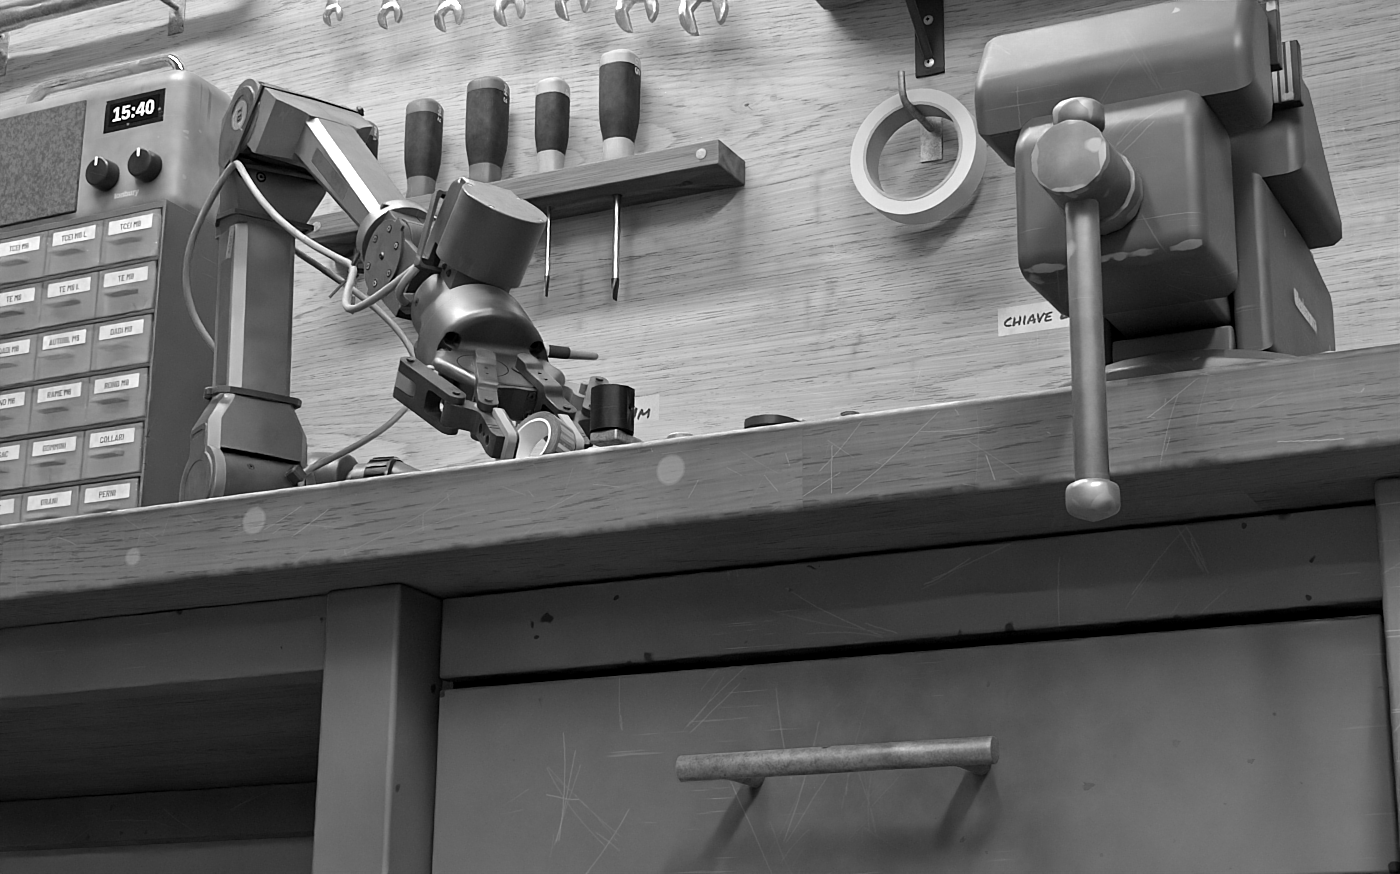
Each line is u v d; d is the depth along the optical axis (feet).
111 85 6.815
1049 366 5.611
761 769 3.378
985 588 3.451
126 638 4.068
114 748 5.582
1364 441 2.986
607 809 3.636
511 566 3.691
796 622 3.578
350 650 3.814
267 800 6.133
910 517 3.360
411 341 6.509
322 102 5.734
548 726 3.723
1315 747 3.166
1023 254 3.134
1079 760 3.312
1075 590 3.387
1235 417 3.071
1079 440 2.892
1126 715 3.297
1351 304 5.311
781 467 3.360
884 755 3.293
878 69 6.046
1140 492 3.211
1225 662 3.253
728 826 3.534
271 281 5.746
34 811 6.484
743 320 6.035
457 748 3.790
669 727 3.623
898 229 5.897
